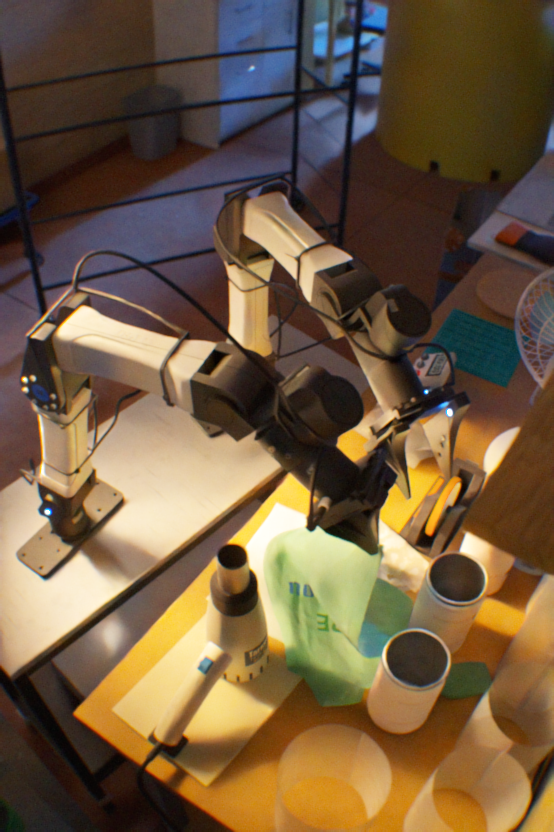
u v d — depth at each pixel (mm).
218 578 799
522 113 3435
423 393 892
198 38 3444
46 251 3109
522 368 1391
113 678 927
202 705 900
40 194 3435
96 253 726
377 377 897
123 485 1244
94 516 1183
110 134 3670
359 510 777
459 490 1162
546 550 441
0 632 1032
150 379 795
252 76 3755
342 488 789
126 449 1301
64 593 1089
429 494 1158
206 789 827
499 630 998
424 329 842
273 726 892
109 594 1093
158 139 3654
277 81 3968
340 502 777
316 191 3530
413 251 3189
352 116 2587
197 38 3447
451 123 3488
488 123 3448
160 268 3032
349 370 1468
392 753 869
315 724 896
